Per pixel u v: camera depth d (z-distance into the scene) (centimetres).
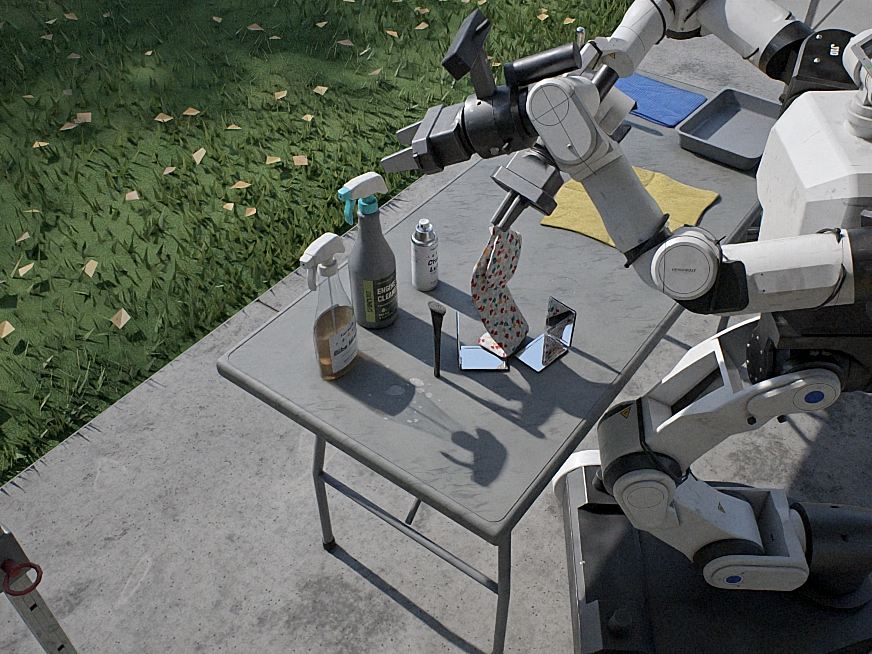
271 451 229.3
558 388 145.1
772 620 175.0
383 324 155.6
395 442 136.6
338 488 183.3
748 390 135.2
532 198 131.8
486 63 106.5
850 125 109.3
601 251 173.0
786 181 114.8
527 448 135.6
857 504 216.2
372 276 147.2
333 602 196.7
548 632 191.1
